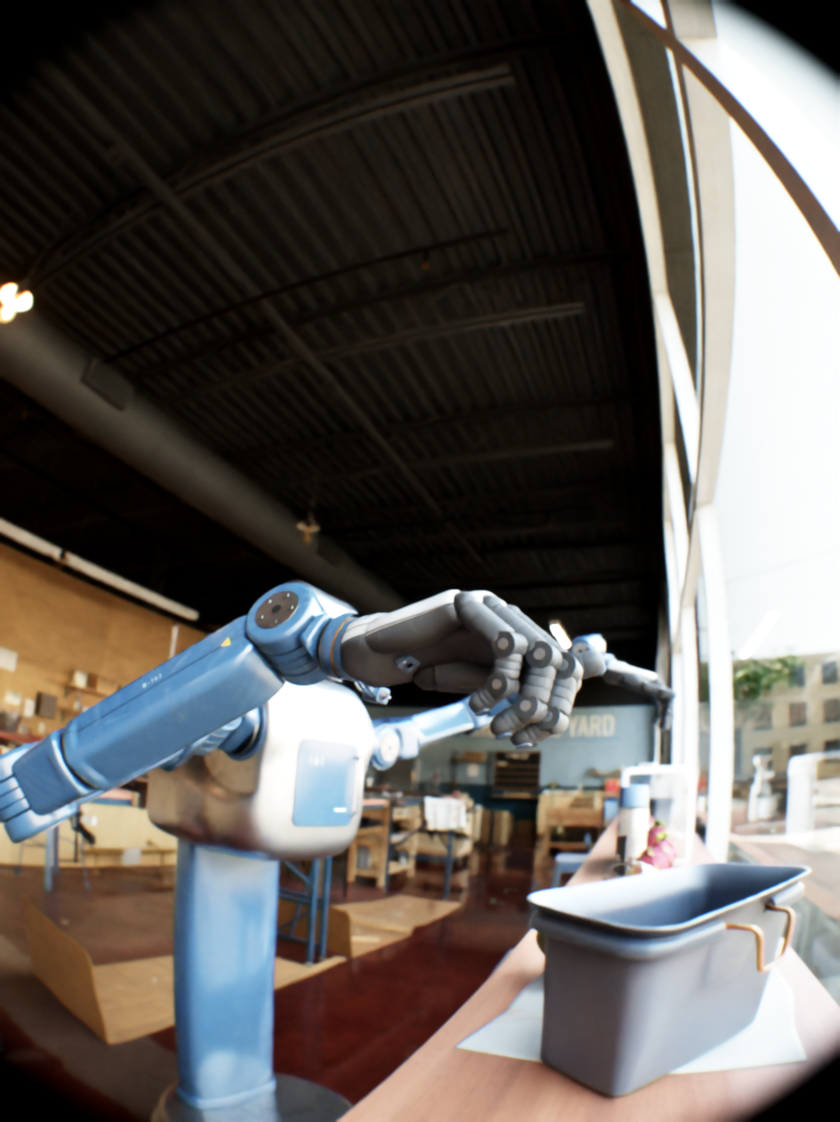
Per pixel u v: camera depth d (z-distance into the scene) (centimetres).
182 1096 87.7
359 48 189.4
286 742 108.3
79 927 250.7
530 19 163.9
